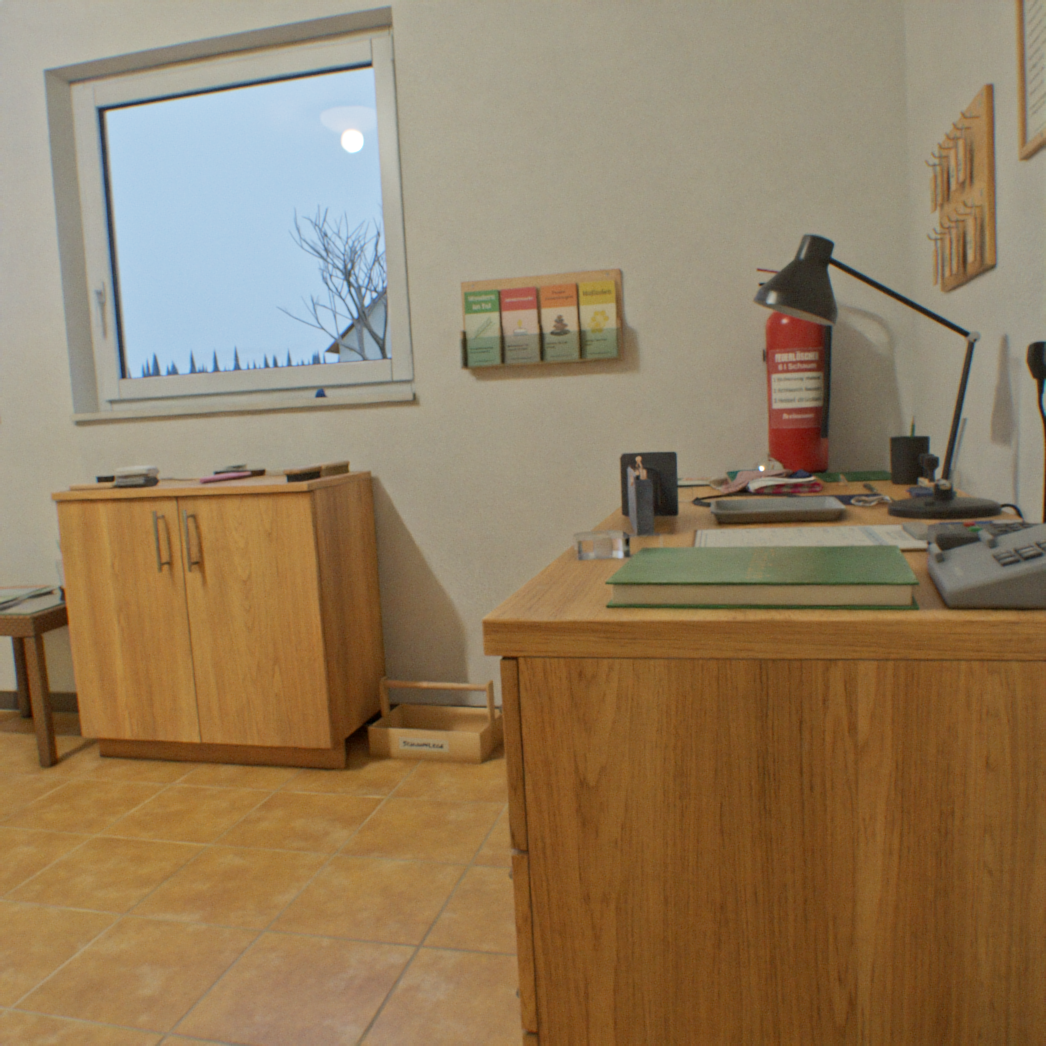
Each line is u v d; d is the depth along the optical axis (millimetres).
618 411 2654
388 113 2801
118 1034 1478
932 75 2034
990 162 1545
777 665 852
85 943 1754
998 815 822
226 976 1631
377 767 2597
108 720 2689
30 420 3122
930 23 2026
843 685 840
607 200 2587
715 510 1541
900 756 836
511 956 1655
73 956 1712
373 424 2832
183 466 3004
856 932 866
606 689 893
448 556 2828
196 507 2531
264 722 2565
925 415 2284
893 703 832
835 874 864
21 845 2192
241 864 2055
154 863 2076
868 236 2440
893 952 860
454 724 2829
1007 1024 843
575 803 915
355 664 2688
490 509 2779
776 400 2413
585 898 925
